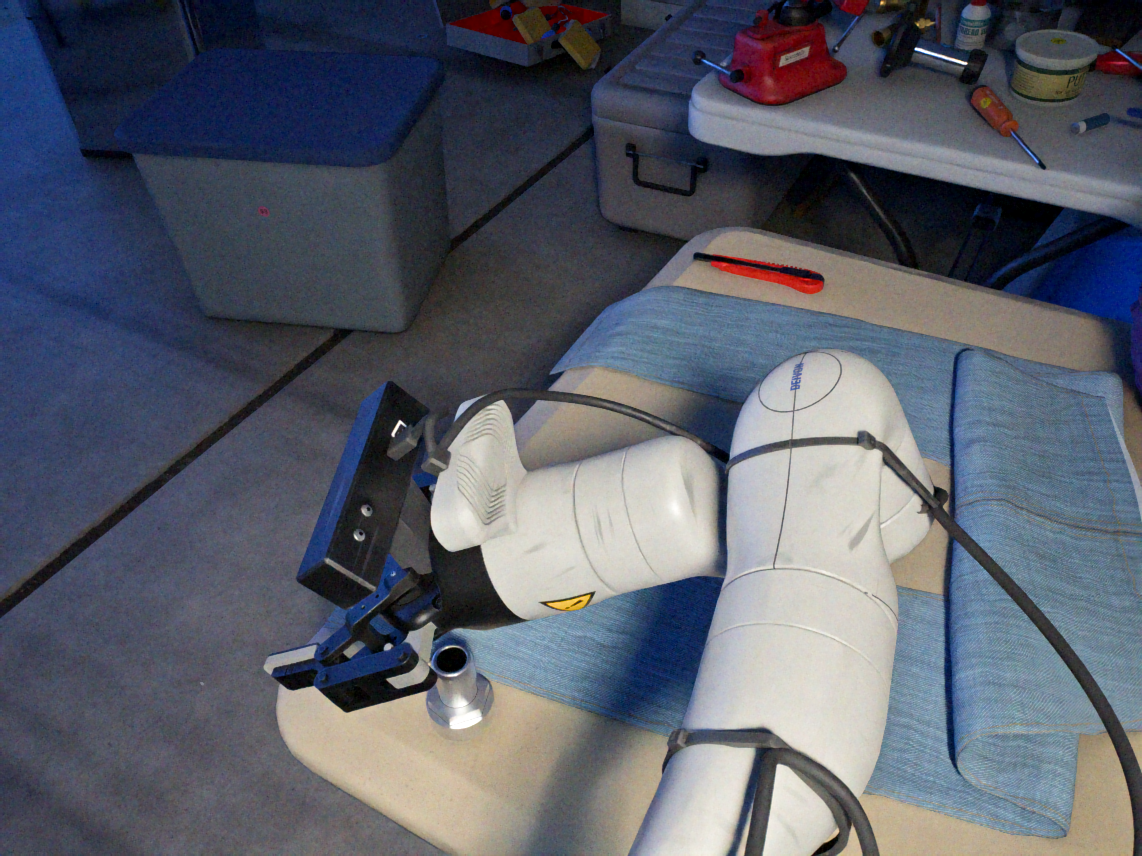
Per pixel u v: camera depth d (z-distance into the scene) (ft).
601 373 3.184
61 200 9.141
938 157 4.150
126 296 7.986
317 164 6.471
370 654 1.816
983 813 2.087
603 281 7.851
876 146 4.258
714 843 1.053
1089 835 2.055
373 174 6.541
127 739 5.107
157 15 8.638
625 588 1.649
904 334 3.244
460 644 2.446
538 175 9.156
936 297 3.395
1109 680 2.268
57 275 8.247
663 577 1.617
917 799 2.114
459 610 1.715
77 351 7.489
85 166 9.596
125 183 9.325
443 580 1.700
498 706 2.327
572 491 1.635
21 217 8.949
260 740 5.065
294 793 4.850
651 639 2.431
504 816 2.145
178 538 6.084
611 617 2.484
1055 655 2.267
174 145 6.591
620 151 7.676
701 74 7.545
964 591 2.388
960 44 4.722
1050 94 4.306
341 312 7.399
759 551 1.328
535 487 1.670
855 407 1.401
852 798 1.076
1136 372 2.935
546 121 9.877
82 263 8.363
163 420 6.879
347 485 1.641
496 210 8.744
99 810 4.838
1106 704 1.197
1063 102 4.331
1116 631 2.365
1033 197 4.039
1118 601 2.439
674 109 7.248
